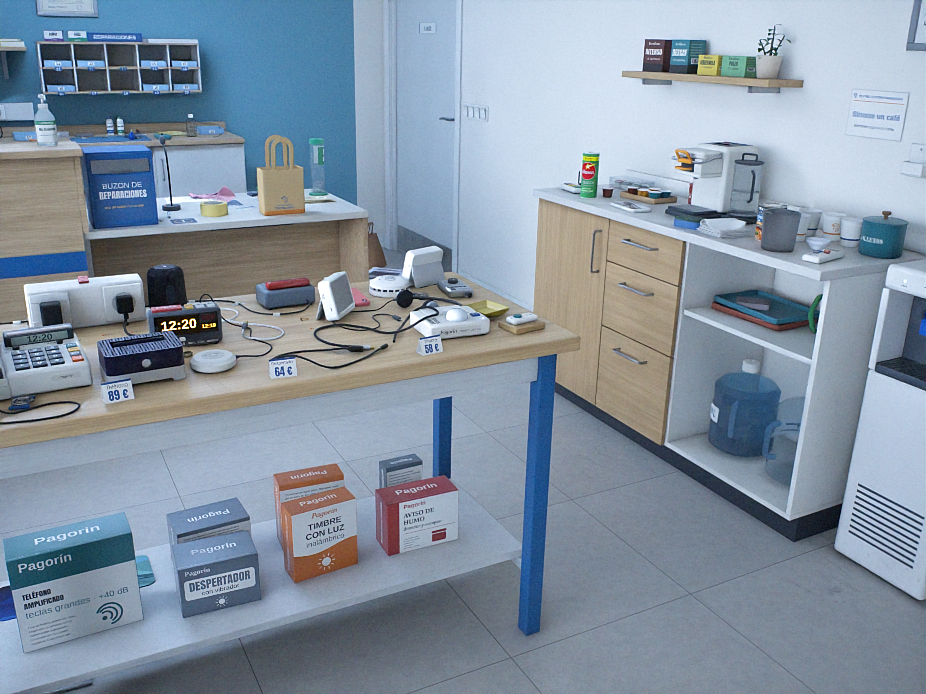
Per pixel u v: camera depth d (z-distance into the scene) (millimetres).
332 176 6127
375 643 2206
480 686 2065
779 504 2712
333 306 2005
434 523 2226
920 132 2573
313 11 5707
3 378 1546
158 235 3782
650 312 3079
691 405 3130
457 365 1830
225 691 2029
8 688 1711
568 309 3545
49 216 3230
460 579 2480
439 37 5328
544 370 1995
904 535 2404
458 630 2263
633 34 3664
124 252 3736
